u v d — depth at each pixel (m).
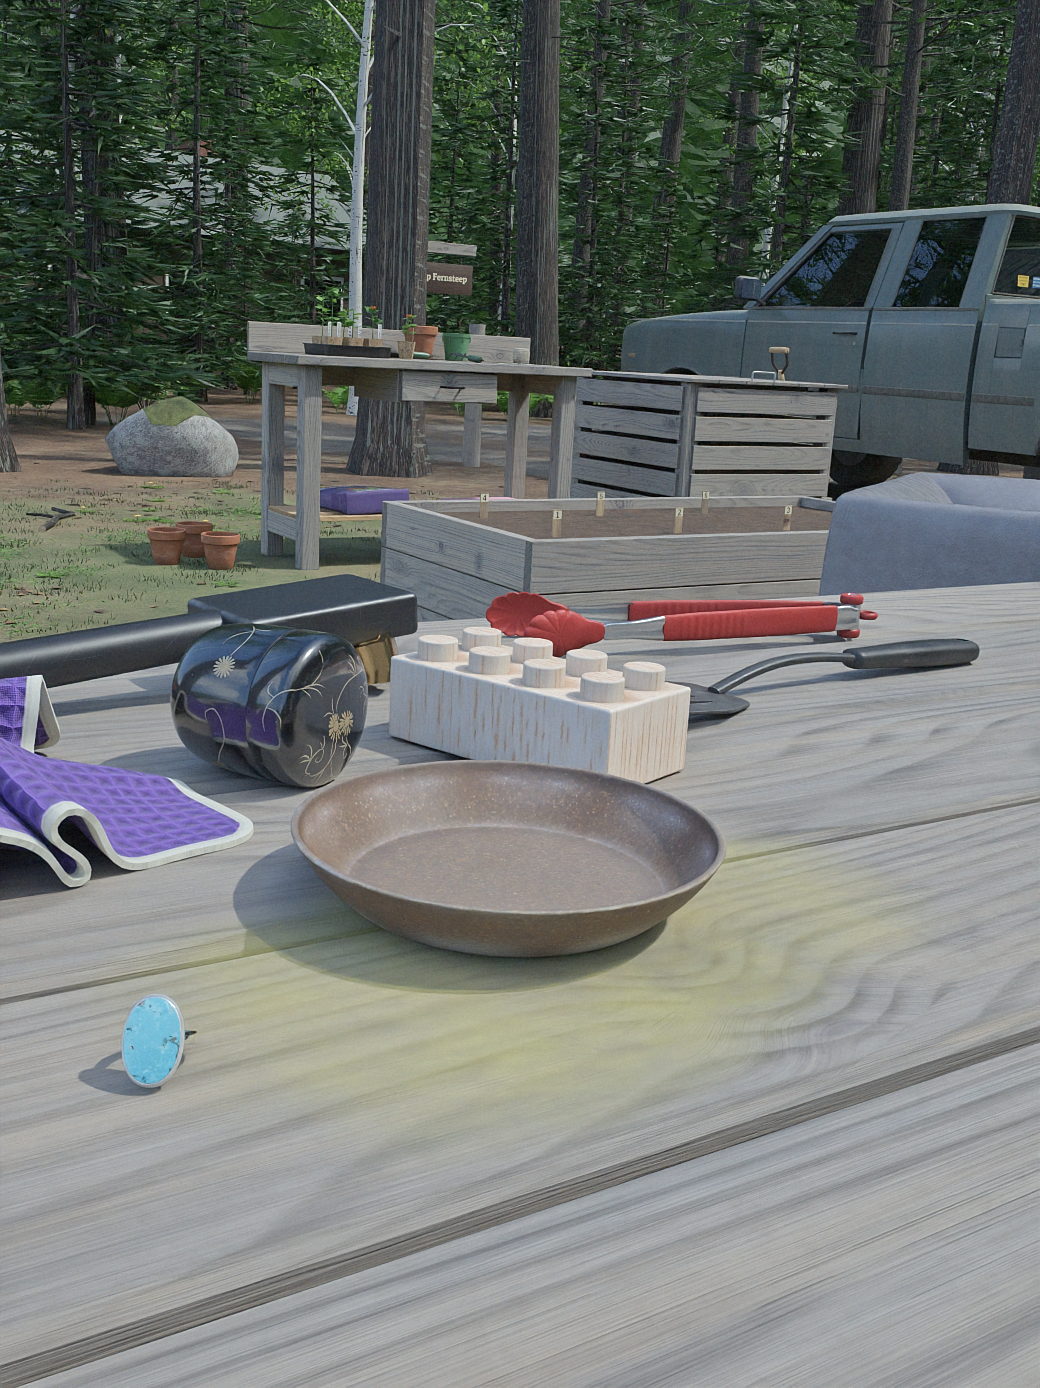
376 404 9.563
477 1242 0.288
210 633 0.575
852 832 0.568
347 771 0.607
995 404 7.451
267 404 5.721
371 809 0.506
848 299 22.000
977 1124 0.344
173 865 0.482
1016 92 12.216
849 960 0.436
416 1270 0.279
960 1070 0.371
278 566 5.618
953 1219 0.305
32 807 0.447
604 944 0.421
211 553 5.431
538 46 18.339
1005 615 1.081
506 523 4.214
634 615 0.915
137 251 13.099
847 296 21.998
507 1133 0.329
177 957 0.419
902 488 2.421
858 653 0.822
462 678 0.615
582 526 4.257
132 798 0.528
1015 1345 0.266
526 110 18.589
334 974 0.407
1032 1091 0.362
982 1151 0.332
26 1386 0.243
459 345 6.052
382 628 0.729
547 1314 0.268
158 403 8.753
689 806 0.494
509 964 0.420
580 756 0.579
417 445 9.739
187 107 17.608
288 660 0.547
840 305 21.617
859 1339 0.266
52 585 4.945
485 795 0.530
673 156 33.406
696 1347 0.261
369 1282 0.274
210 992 0.392
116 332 12.875
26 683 0.556
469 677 0.612
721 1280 0.281
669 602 0.919
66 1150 0.313
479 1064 0.360
